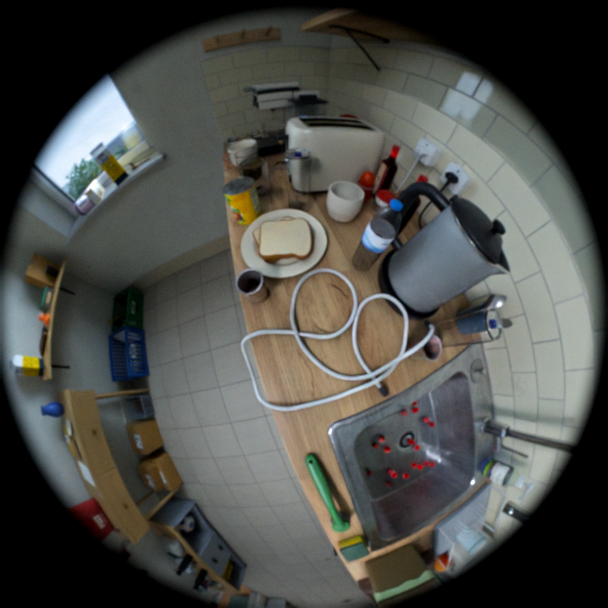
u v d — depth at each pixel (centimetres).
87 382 61.2
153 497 60.4
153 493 61.0
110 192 41.3
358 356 29.6
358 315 31.5
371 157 29.9
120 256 85.4
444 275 18.8
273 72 26.4
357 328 31.7
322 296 33.4
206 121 41.0
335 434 26.3
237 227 38.3
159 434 96.8
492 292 24.8
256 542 67.2
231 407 108.5
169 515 51.9
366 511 20.4
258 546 65.0
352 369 29.8
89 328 76.7
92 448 31.1
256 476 93.1
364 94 27.1
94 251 64.2
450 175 21.2
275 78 29.6
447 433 34.0
